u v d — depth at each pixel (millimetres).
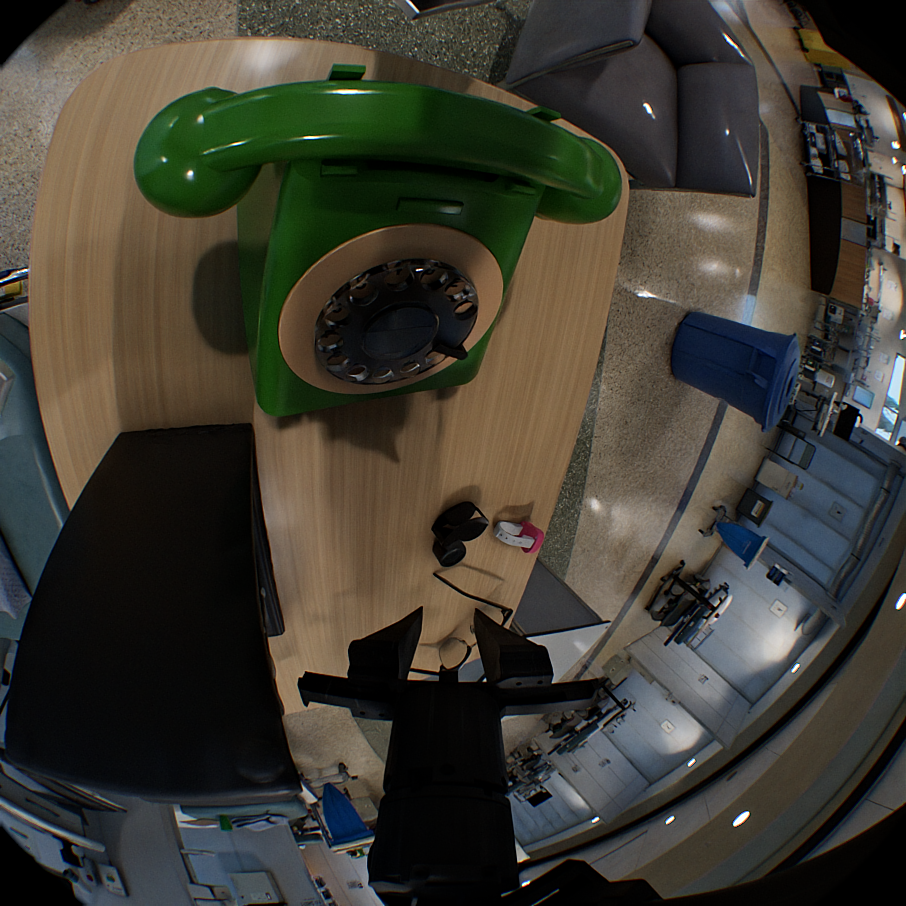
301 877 1254
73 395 160
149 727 55
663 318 1784
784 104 1553
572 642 785
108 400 178
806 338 4107
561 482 445
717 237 1751
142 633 81
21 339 245
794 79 1452
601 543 2562
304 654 373
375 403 283
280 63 128
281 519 287
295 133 77
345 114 78
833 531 3747
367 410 283
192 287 181
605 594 3182
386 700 172
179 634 87
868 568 2754
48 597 71
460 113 90
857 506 3413
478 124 94
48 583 76
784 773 1248
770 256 2284
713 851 975
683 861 1134
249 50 110
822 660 2730
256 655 91
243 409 234
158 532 125
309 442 271
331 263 138
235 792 50
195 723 63
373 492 319
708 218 1634
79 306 141
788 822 648
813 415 4213
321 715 1992
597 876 57
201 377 210
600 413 1847
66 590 78
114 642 73
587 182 132
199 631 92
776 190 1971
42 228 97
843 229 2240
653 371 1939
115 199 124
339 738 2283
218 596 107
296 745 2083
